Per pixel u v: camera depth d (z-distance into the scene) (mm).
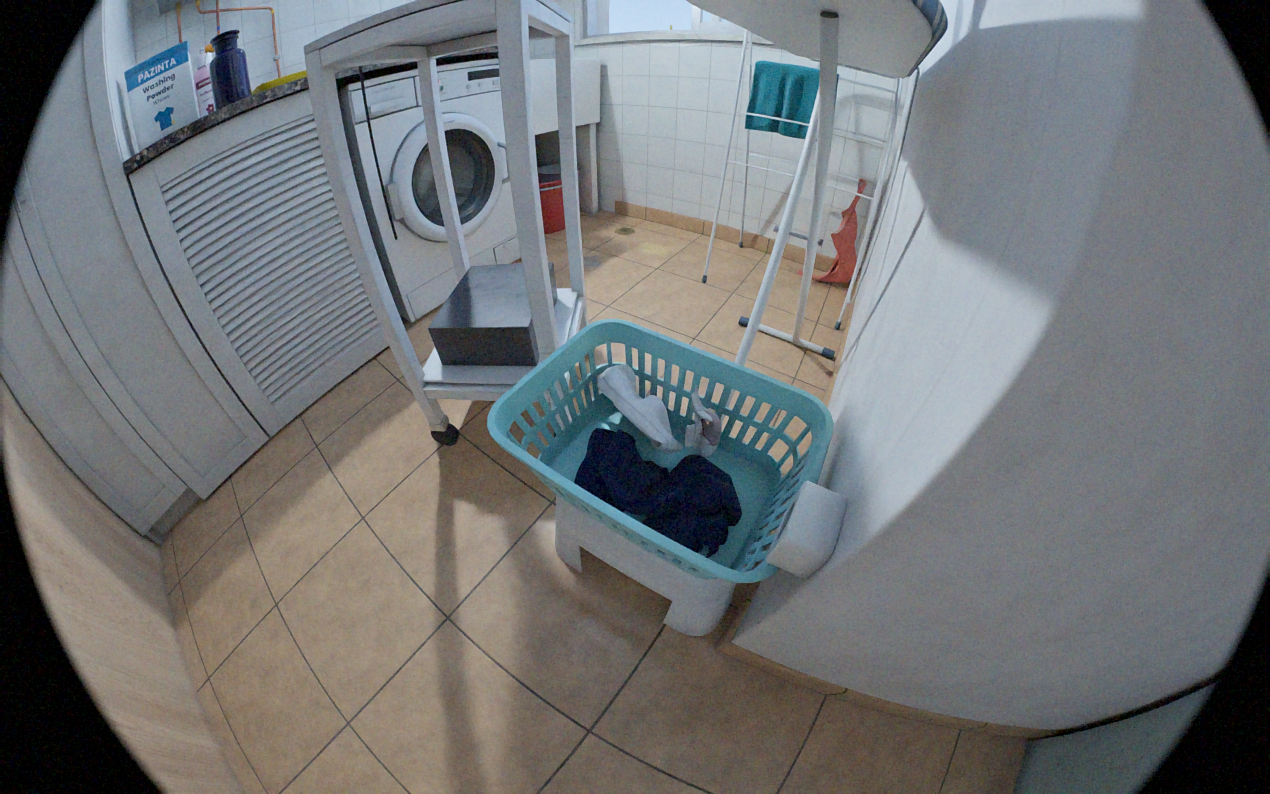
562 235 1789
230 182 488
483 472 805
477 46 572
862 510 243
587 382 624
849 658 326
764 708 446
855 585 233
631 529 357
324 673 388
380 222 959
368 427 870
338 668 407
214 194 459
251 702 263
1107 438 83
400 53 474
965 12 213
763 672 498
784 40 551
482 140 1122
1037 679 170
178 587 353
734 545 485
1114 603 93
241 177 510
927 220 349
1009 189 135
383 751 312
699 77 1366
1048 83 83
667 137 1616
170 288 419
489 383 727
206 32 357
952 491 147
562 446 601
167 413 452
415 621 526
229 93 380
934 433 170
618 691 478
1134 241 53
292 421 849
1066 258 79
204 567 434
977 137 196
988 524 141
